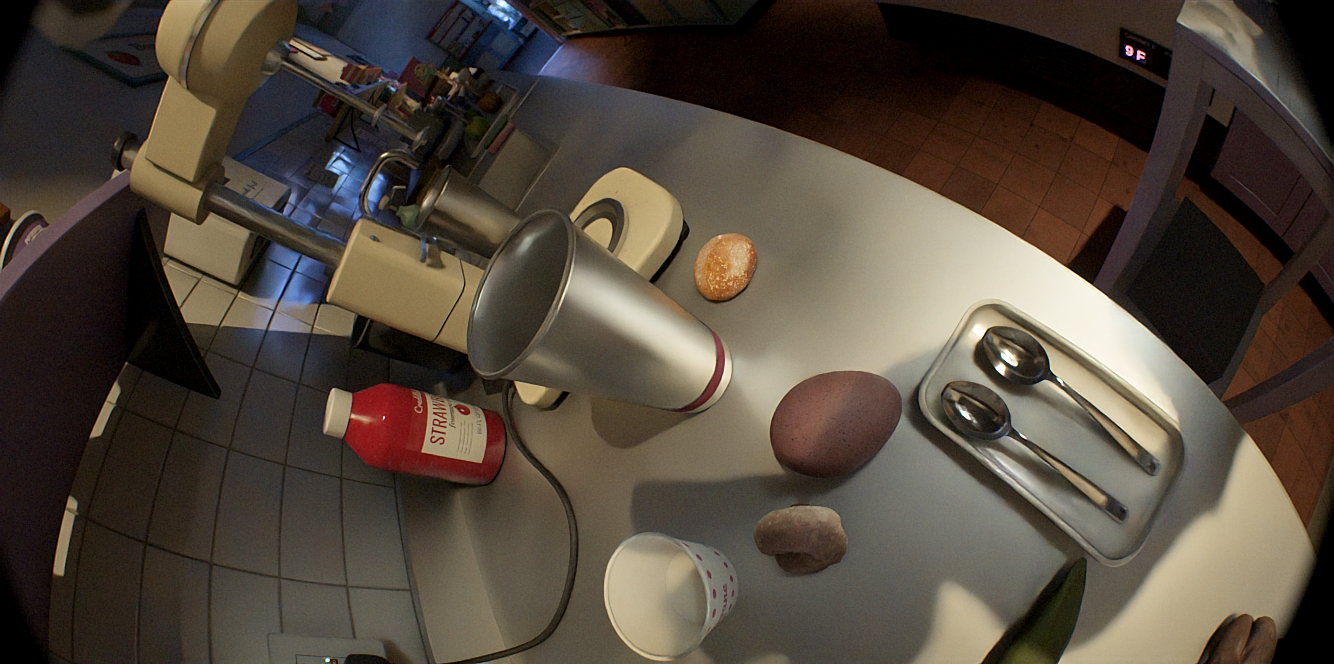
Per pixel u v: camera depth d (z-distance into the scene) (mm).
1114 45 424
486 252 516
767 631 216
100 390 152
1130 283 482
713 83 1983
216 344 373
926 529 184
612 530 326
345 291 287
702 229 377
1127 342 131
